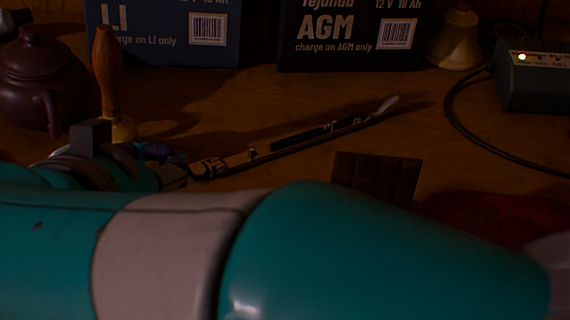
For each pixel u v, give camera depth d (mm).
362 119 806
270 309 181
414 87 876
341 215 194
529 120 845
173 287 203
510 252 189
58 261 242
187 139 769
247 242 190
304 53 860
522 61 840
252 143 773
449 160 780
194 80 849
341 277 179
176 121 790
